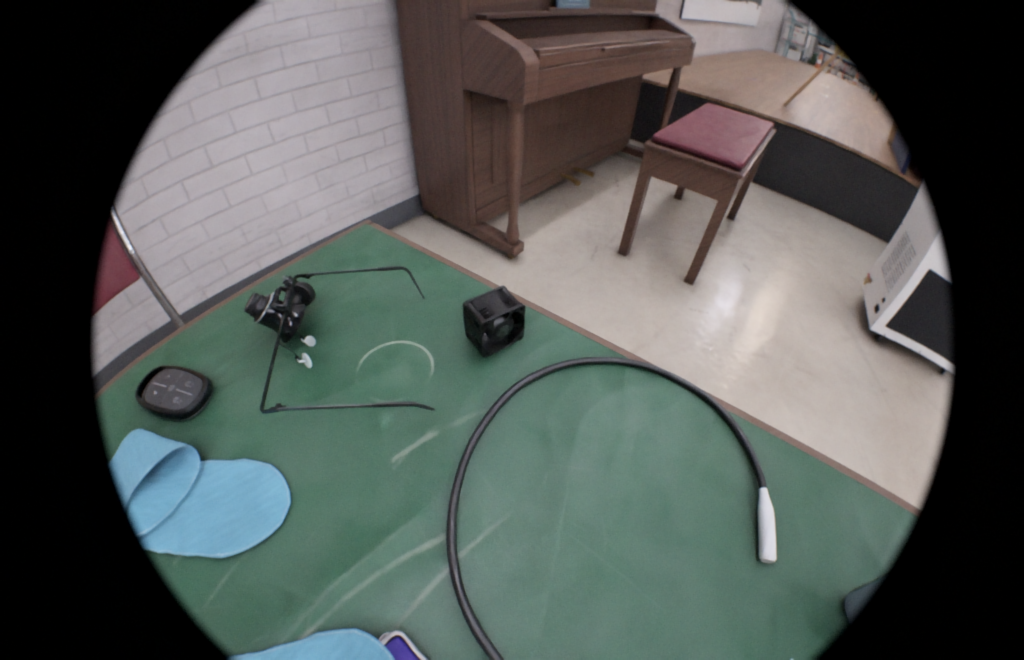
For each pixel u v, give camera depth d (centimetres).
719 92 229.2
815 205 212.7
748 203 208.9
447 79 122.6
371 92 130.9
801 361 127.5
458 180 149.3
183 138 91.4
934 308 110.6
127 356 105.3
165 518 19.3
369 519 21.2
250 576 18.4
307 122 119.1
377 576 19.1
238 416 25.0
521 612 18.4
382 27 119.7
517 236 150.4
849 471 24.1
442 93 127.7
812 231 193.1
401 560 19.8
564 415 26.5
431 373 28.5
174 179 95.2
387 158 151.7
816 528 21.4
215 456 22.9
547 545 20.8
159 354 28.2
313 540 20.1
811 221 201.2
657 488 23.2
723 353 128.4
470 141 136.2
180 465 21.7
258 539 19.6
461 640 17.4
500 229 174.8
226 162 105.4
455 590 18.6
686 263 163.5
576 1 131.9
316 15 101.0
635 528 21.5
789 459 24.7
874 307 131.9
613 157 240.6
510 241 151.6
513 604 18.7
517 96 109.9
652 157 131.8
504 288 29.5
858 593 16.9
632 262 161.8
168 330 114.5
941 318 110.5
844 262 174.4
